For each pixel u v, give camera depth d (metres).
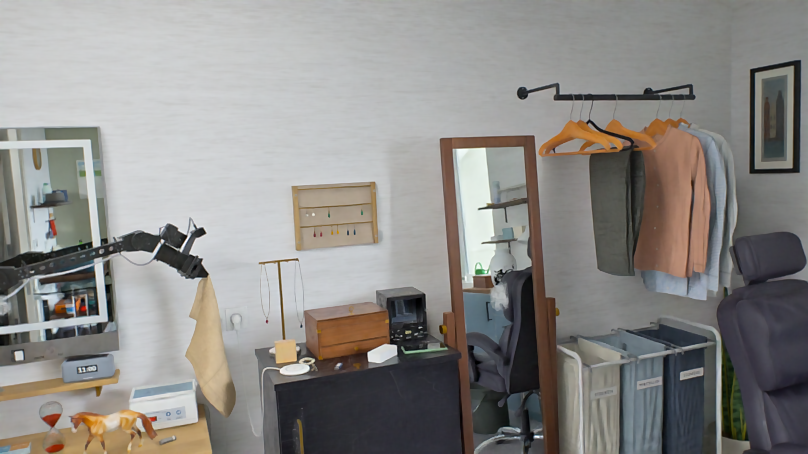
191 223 2.133
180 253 1.947
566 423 2.506
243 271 2.210
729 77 3.017
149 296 2.099
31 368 1.982
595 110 2.733
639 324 2.914
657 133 2.547
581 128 2.395
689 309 3.026
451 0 2.438
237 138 2.170
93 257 1.821
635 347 2.701
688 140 2.396
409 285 2.456
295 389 1.873
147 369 2.112
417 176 2.436
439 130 2.458
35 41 1.923
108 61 2.002
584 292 2.781
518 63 2.571
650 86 2.839
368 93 2.337
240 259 2.203
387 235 2.407
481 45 2.501
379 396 1.978
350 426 1.948
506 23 2.537
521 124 2.597
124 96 2.027
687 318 3.025
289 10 2.206
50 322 1.958
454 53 2.459
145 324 2.100
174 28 2.069
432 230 2.477
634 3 2.772
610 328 2.851
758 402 1.838
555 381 2.404
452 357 2.054
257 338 2.246
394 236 2.418
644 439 2.524
